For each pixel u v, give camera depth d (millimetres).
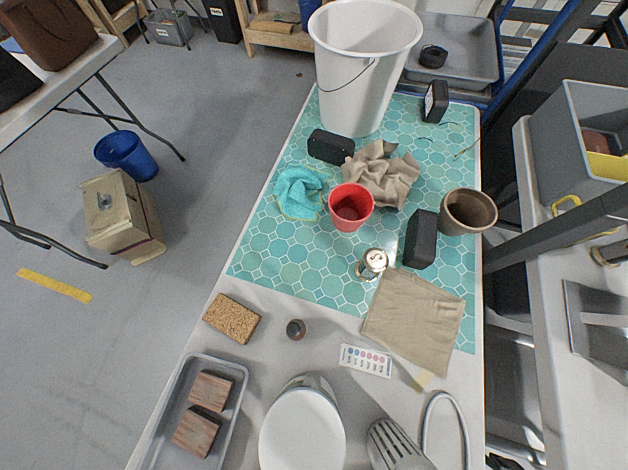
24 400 1055
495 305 1181
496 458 339
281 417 297
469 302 510
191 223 1449
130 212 1172
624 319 441
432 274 539
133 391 1062
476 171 672
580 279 528
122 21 2280
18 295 1269
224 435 414
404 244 572
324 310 510
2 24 828
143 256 1344
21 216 1498
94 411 1031
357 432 416
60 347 1150
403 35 606
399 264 552
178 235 1414
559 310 500
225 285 539
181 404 436
